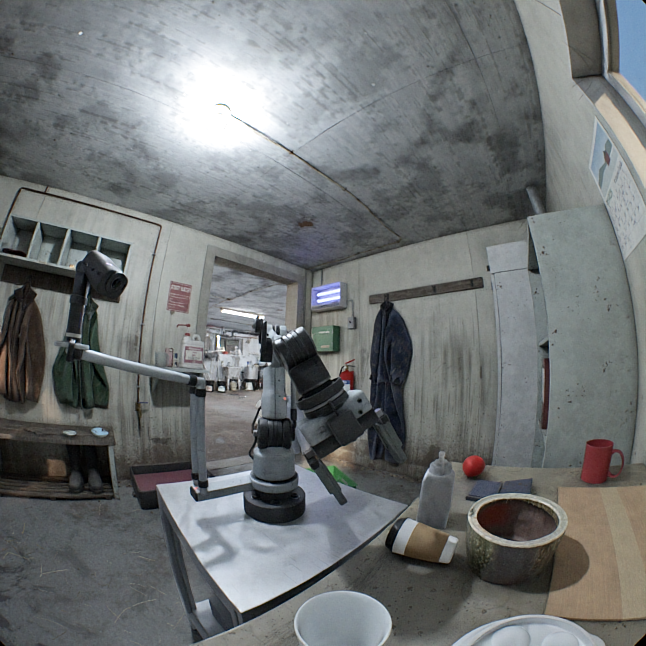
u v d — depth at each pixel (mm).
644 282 329
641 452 278
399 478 2023
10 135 542
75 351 286
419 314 2276
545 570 157
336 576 253
